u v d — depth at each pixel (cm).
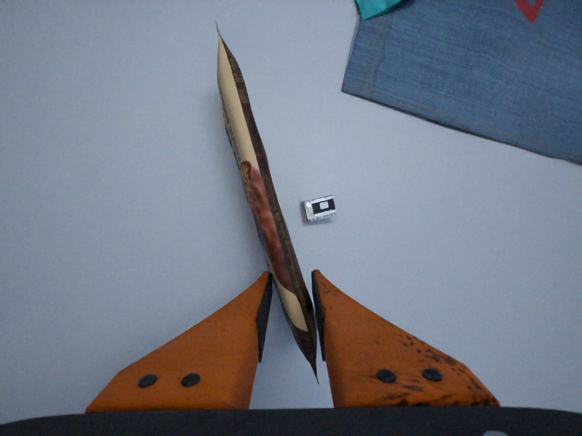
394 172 22.0
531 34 22.5
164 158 20.4
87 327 19.3
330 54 22.1
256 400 20.0
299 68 21.8
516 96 22.6
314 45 22.0
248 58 21.5
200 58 21.1
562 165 23.4
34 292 19.1
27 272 19.1
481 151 22.8
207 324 10.8
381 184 21.8
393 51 22.0
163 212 20.2
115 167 20.1
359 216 21.5
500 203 22.7
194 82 21.0
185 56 21.0
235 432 5.6
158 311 19.8
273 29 21.8
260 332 11.6
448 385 7.1
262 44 21.6
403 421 5.7
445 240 22.0
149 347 19.6
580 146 22.9
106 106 20.3
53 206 19.5
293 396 20.2
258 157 15.1
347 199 21.5
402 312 21.4
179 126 20.7
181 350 9.1
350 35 22.3
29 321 19.0
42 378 18.8
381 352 8.5
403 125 22.3
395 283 21.5
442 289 21.8
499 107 22.5
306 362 20.5
